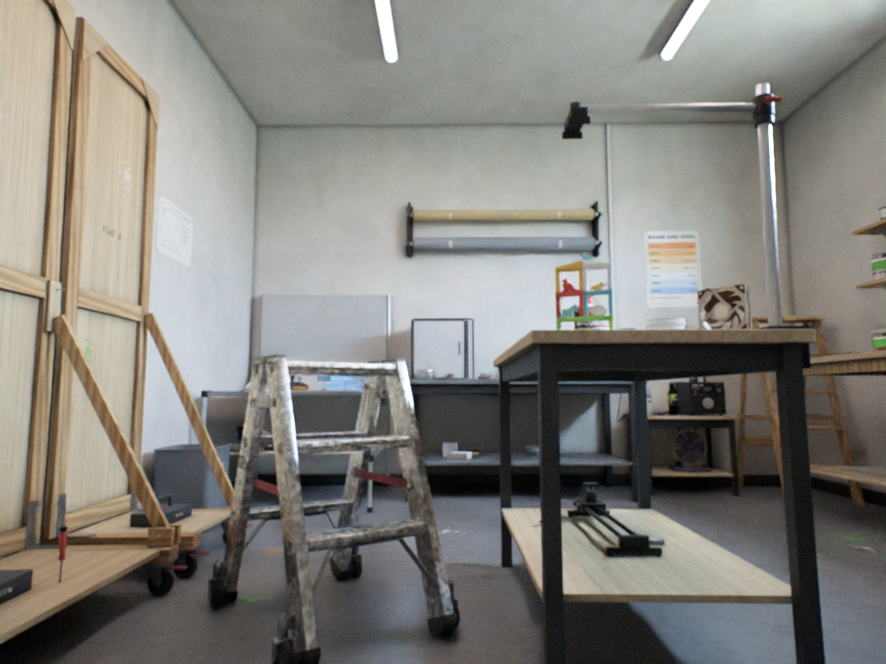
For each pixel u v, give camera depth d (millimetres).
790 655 1577
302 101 4444
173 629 1752
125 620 1828
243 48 3777
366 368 1884
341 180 4790
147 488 2114
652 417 4105
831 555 2562
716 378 4603
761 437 4383
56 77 2252
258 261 4725
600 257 4709
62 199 2265
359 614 1857
